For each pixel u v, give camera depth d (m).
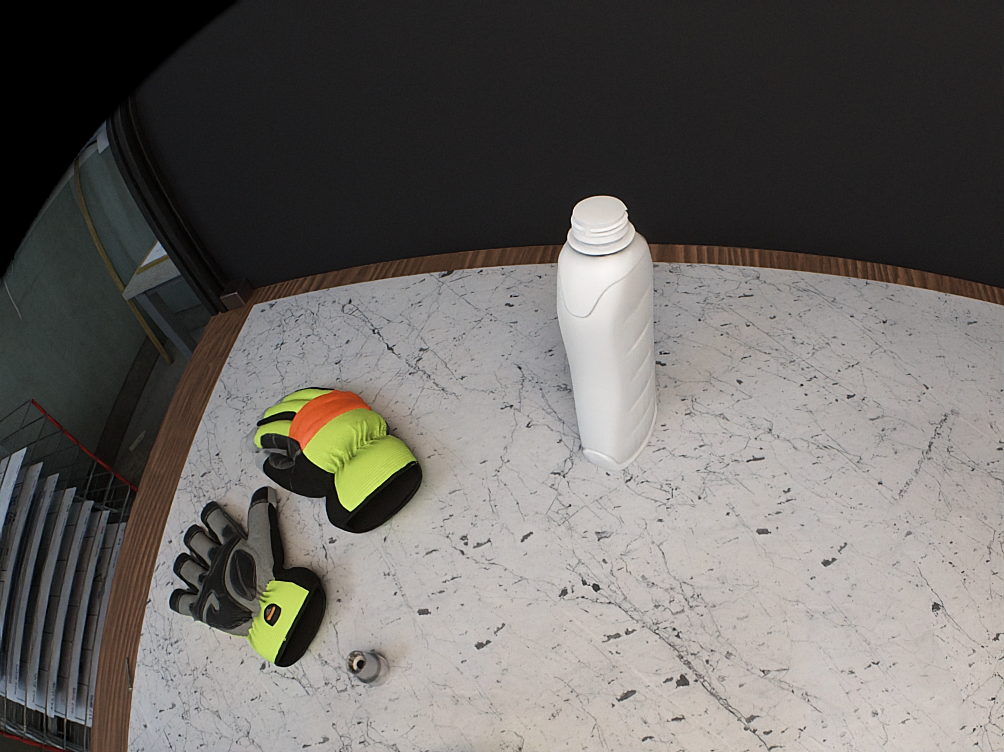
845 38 0.390
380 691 0.531
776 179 0.598
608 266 0.367
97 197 0.802
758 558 0.576
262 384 0.645
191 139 0.389
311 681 0.532
